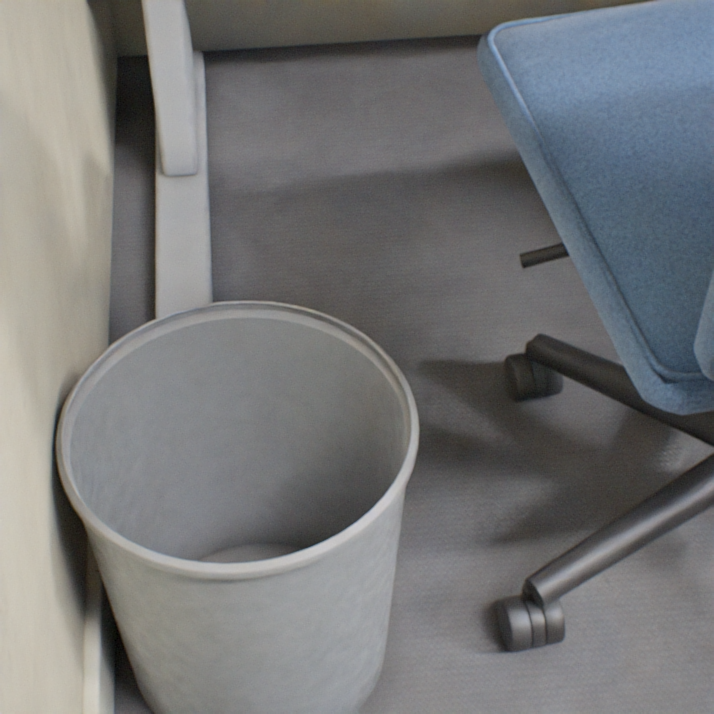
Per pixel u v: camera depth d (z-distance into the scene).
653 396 1.038
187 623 1.184
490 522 1.517
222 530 1.474
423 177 1.884
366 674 1.336
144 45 2.059
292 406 1.369
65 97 1.461
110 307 1.733
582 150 1.177
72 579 1.272
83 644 1.310
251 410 1.379
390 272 1.767
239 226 1.826
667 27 1.274
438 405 1.625
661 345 1.044
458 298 1.737
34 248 1.194
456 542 1.500
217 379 1.350
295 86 2.016
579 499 1.535
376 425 1.307
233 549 1.491
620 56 1.248
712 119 1.186
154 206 1.853
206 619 1.172
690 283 1.074
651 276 1.082
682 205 1.123
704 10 1.291
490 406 1.623
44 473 1.163
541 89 1.233
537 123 1.217
